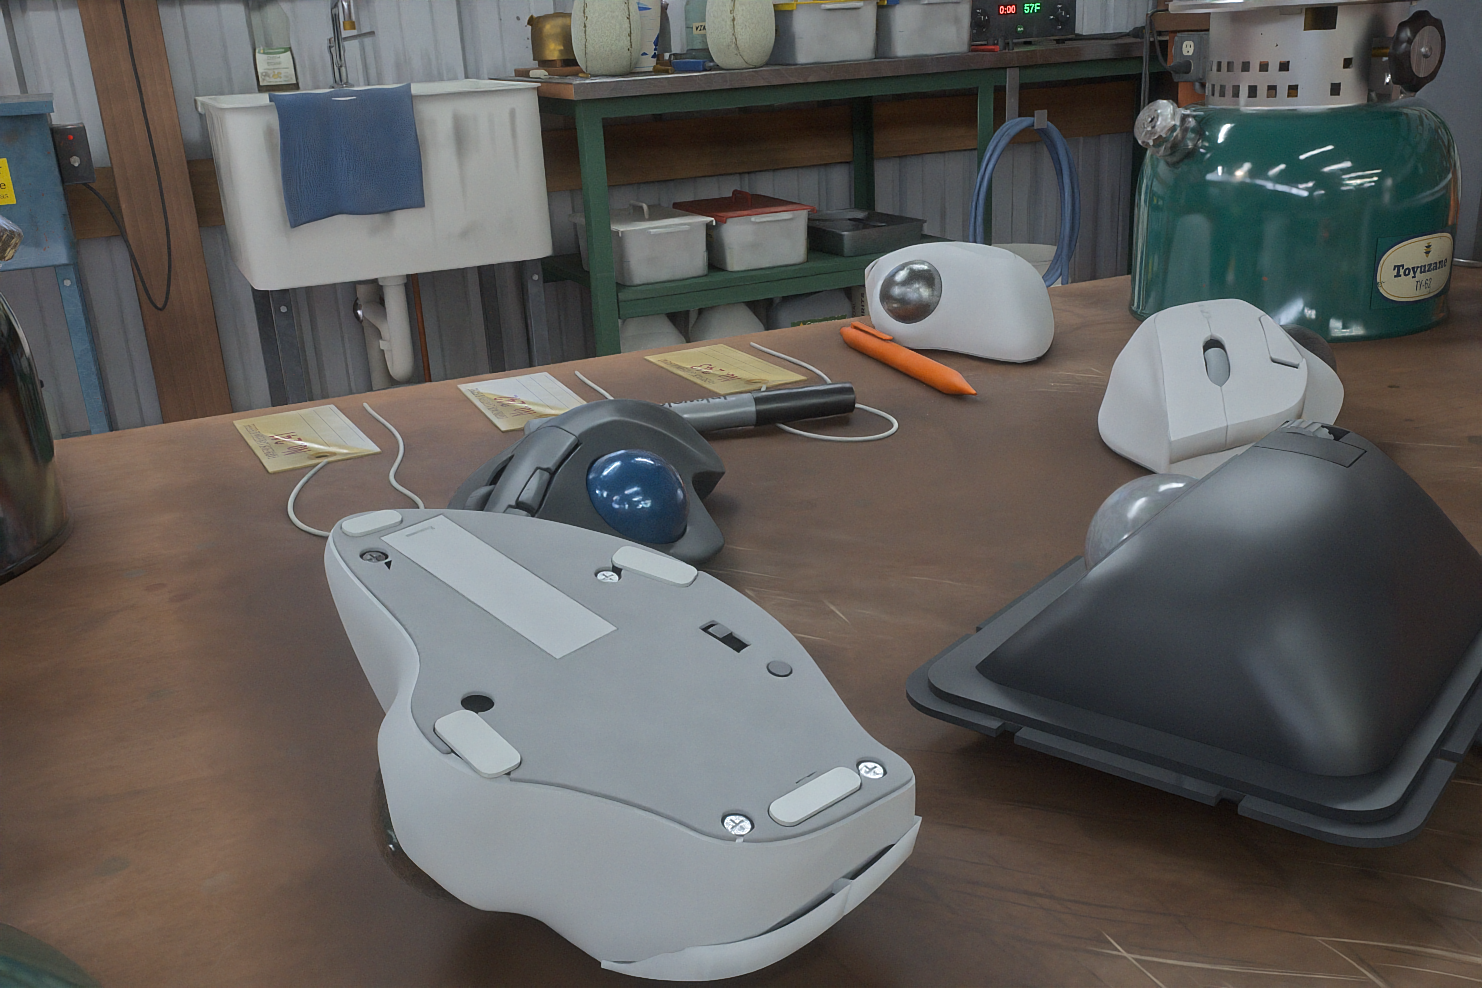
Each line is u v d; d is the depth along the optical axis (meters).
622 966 0.239
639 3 2.836
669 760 0.236
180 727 0.345
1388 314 0.654
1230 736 0.270
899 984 0.240
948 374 0.599
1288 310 0.654
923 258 0.678
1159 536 0.288
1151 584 0.281
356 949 0.258
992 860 0.274
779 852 0.224
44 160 2.328
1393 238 0.641
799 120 3.487
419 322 3.184
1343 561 0.272
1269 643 0.266
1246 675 0.267
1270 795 0.258
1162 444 0.474
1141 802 0.290
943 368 0.606
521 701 0.243
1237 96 0.692
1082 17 3.808
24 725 0.351
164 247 2.807
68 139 2.396
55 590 0.438
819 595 0.401
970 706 0.297
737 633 0.272
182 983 0.251
